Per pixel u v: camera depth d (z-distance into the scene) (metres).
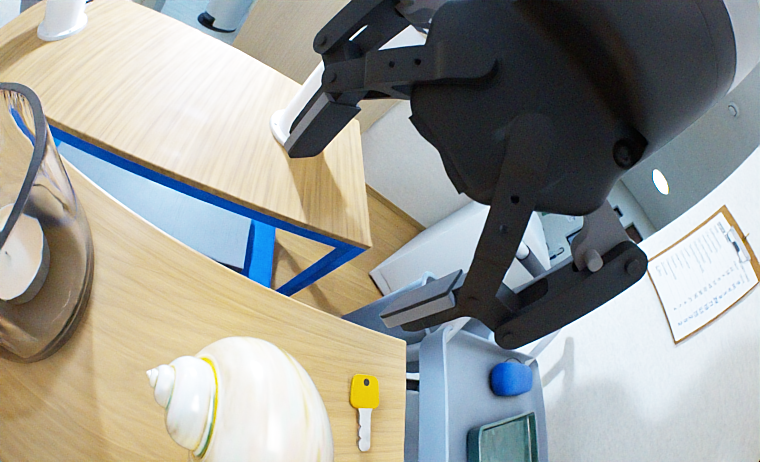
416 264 1.238
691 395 0.177
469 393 0.305
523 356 0.452
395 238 1.820
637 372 0.322
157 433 0.058
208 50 0.427
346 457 0.109
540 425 0.391
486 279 0.079
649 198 2.449
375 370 0.158
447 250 1.137
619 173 0.052
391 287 1.353
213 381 0.062
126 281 0.081
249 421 0.051
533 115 0.055
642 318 0.374
